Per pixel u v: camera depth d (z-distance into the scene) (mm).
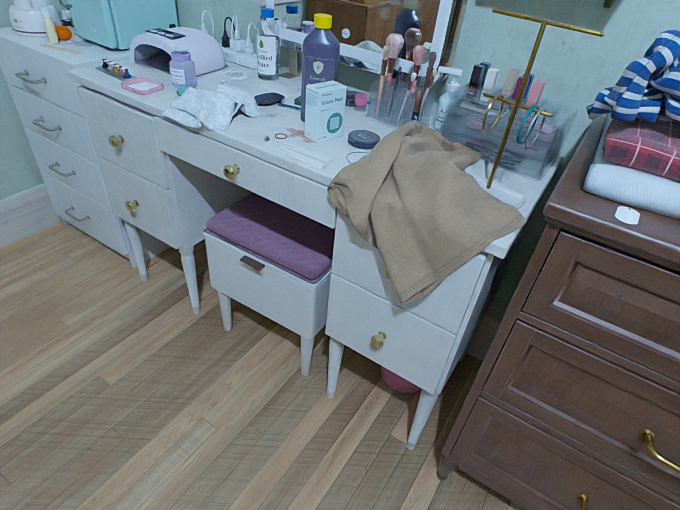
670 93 656
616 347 692
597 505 884
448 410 1333
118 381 1305
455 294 823
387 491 1131
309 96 918
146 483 1092
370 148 957
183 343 1435
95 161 1403
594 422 792
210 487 1098
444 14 980
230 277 1278
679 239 576
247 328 1510
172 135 1054
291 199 938
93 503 1046
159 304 1558
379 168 817
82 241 1787
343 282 978
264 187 966
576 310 705
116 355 1375
